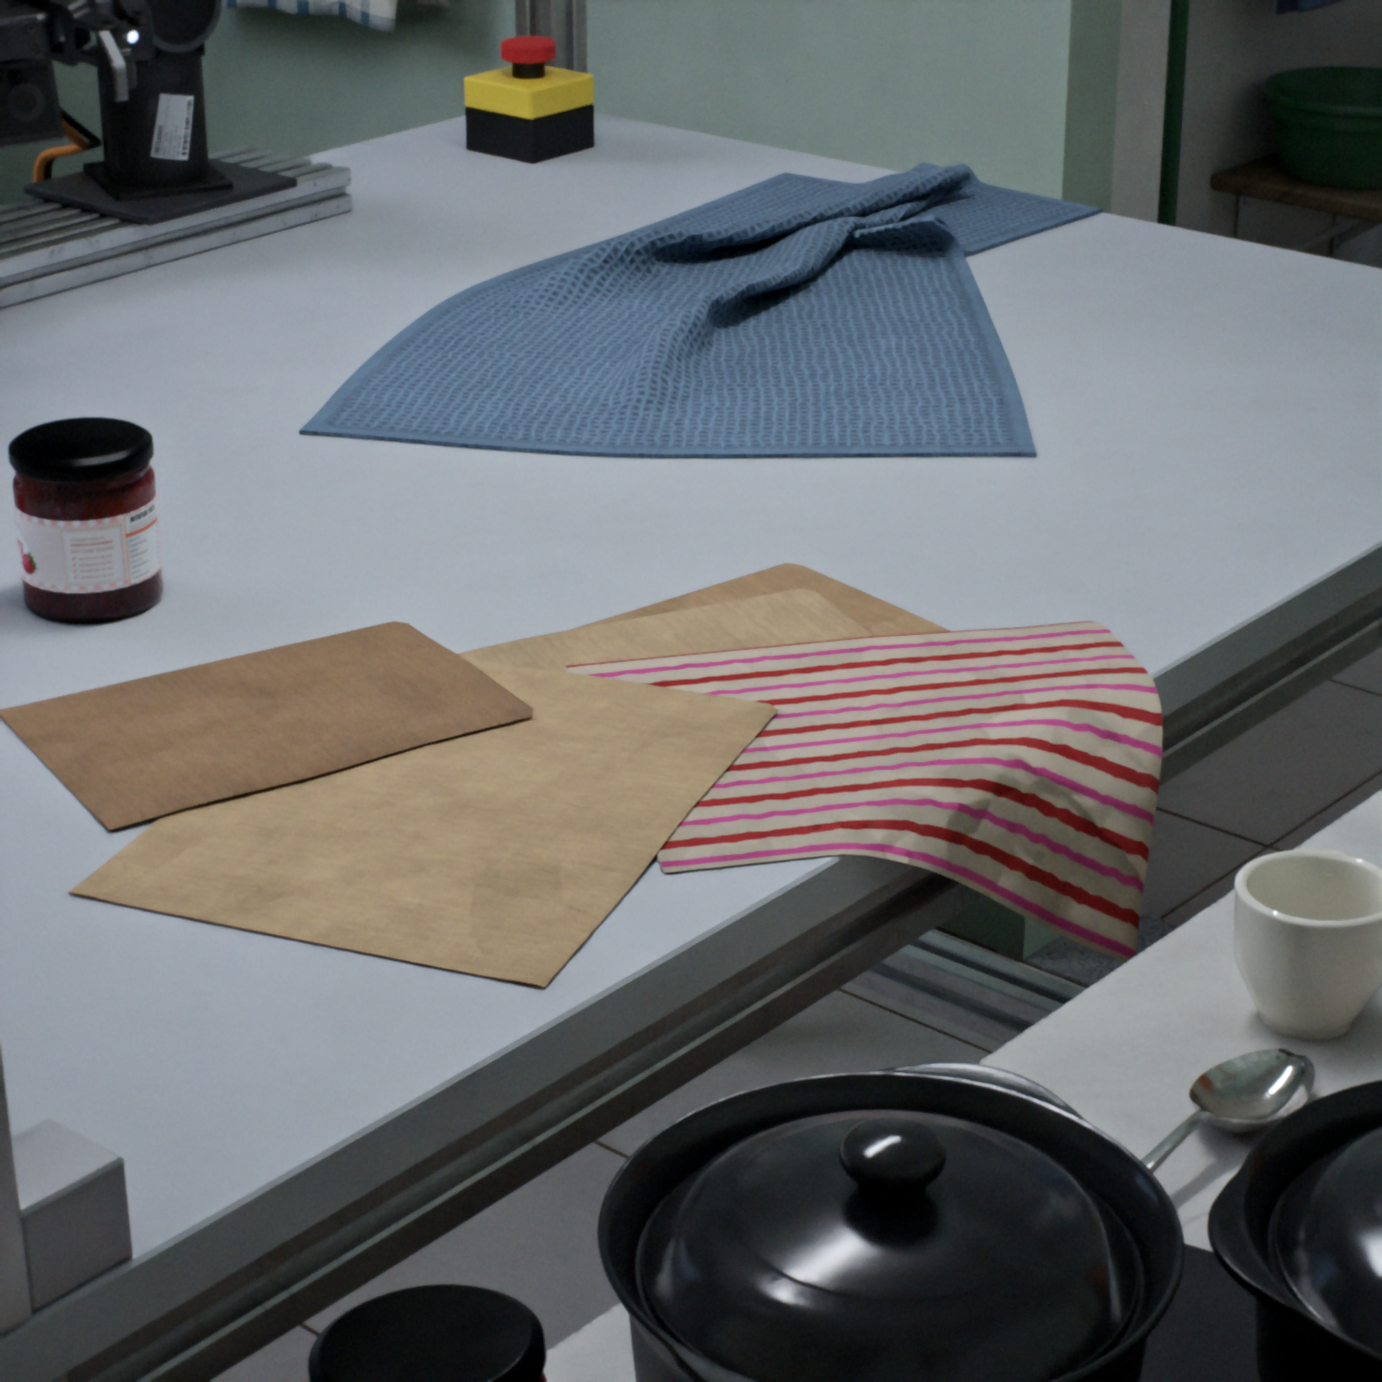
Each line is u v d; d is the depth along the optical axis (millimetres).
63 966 1055
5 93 1570
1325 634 1459
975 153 2466
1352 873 1125
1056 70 2386
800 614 1346
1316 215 3800
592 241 1933
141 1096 975
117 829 1154
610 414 1602
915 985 2279
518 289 1819
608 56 2705
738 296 1744
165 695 1267
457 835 1143
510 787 1180
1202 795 3027
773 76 2584
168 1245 899
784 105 2586
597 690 1263
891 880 1168
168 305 1803
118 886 1107
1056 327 1759
